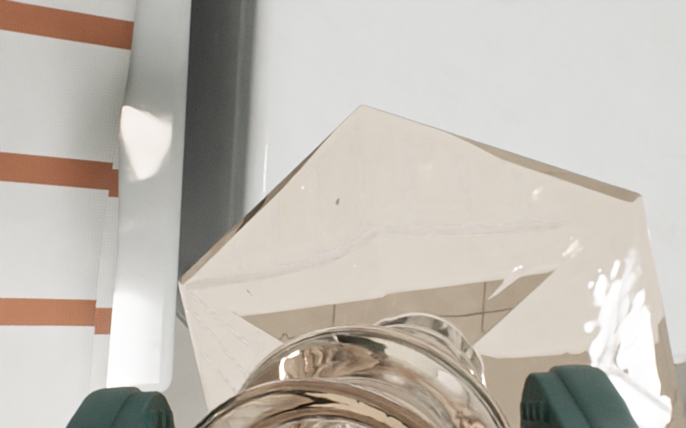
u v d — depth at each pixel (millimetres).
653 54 389
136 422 106
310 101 320
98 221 289
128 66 286
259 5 309
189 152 397
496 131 358
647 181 398
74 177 283
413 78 337
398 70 334
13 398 285
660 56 391
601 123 381
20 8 269
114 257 295
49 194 280
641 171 396
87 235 288
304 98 318
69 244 286
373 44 327
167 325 309
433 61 340
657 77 392
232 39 336
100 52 281
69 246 286
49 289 285
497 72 354
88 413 107
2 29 268
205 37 374
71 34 276
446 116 346
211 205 360
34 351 286
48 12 272
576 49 370
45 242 282
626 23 379
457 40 343
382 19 328
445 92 344
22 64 271
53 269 284
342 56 323
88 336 293
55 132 279
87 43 279
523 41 357
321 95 321
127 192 295
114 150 288
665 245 409
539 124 367
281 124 316
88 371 295
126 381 304
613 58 379
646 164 396
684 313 421
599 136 382
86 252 288
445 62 342
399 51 333
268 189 317
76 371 293
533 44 359
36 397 288
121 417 107
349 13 321
